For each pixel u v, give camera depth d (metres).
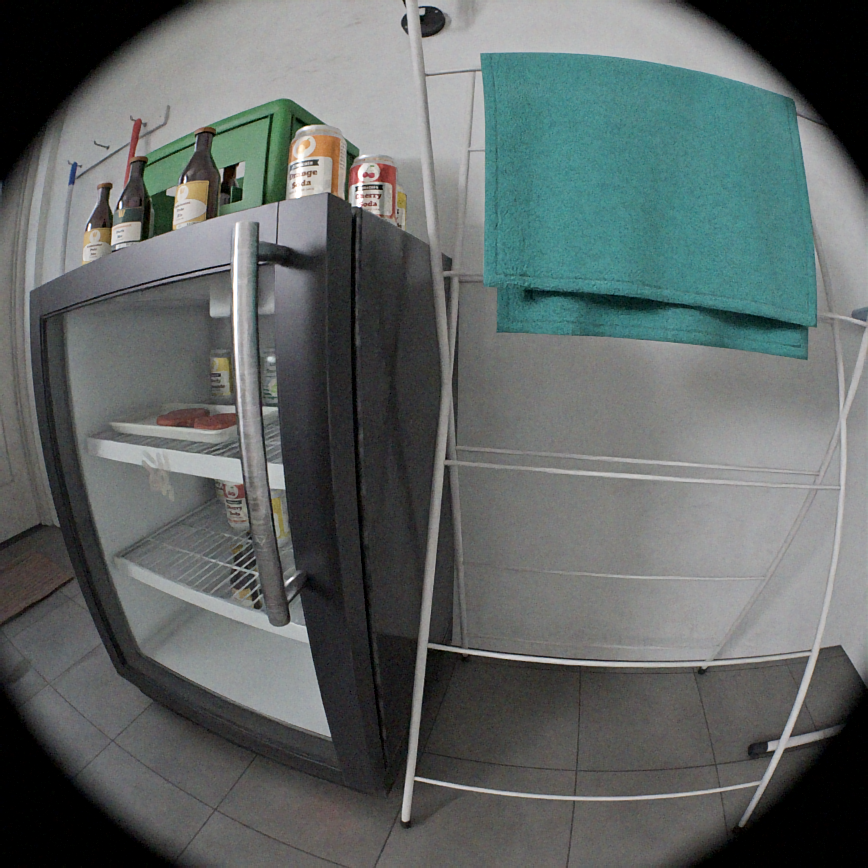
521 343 0.826
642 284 0.358
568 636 0.953
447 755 0.698
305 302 0.344
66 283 0.427
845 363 0.633
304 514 0.394
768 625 0.811
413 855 0.470
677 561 0.843
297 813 0.534
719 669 0.828
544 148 0.357
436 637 0.833
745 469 0.529
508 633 0.991
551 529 0.900
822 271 0.455
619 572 0.884
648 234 0.347
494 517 0.926
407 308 0.533
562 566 0.914
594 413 0.822
